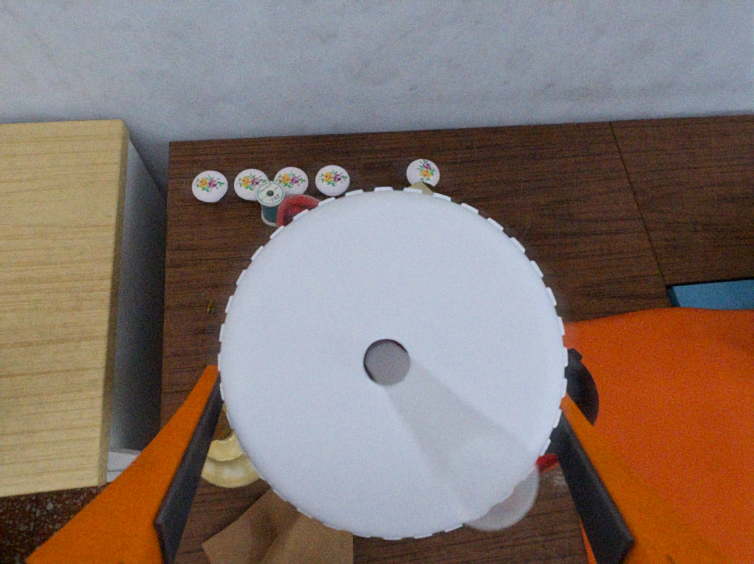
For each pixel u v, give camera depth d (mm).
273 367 105
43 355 423
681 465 468
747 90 615
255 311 106
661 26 504
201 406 107
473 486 100
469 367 101
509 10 465
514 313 101
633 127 612
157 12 425
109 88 496
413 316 102
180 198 530
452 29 477
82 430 404
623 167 589
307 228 106
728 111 651
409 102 565
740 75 587
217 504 428
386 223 105
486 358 101
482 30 483
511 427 100
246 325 106
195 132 571
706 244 559
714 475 466
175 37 450
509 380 100
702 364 502
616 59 540
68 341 429
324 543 385
